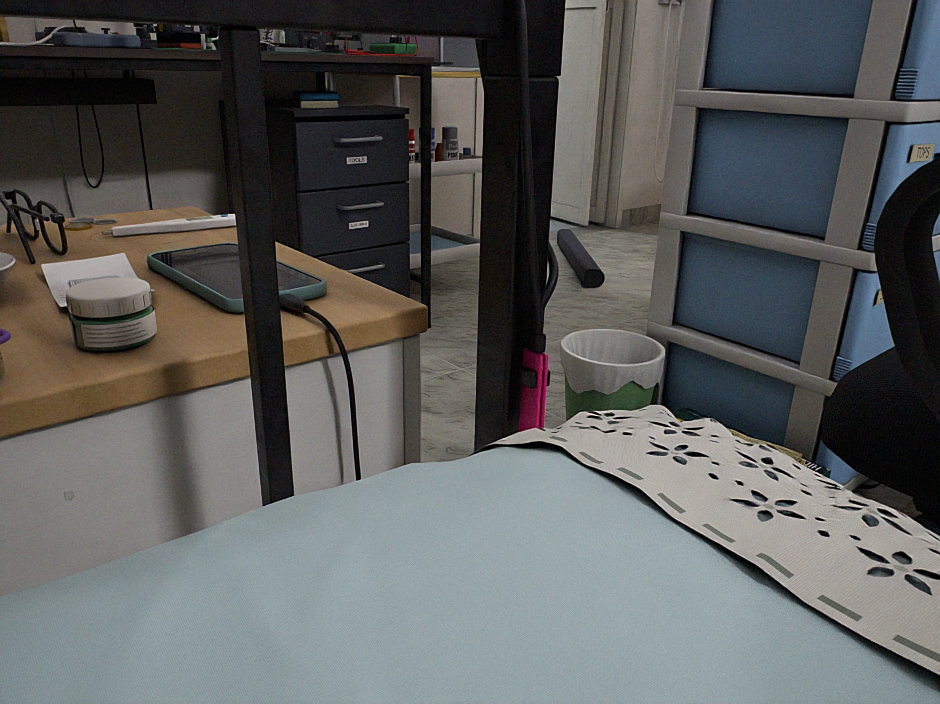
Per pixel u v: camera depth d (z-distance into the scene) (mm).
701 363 1417
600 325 2241
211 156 2239
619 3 3224
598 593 183
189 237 679
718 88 1276
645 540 210
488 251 456
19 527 385
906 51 1027
